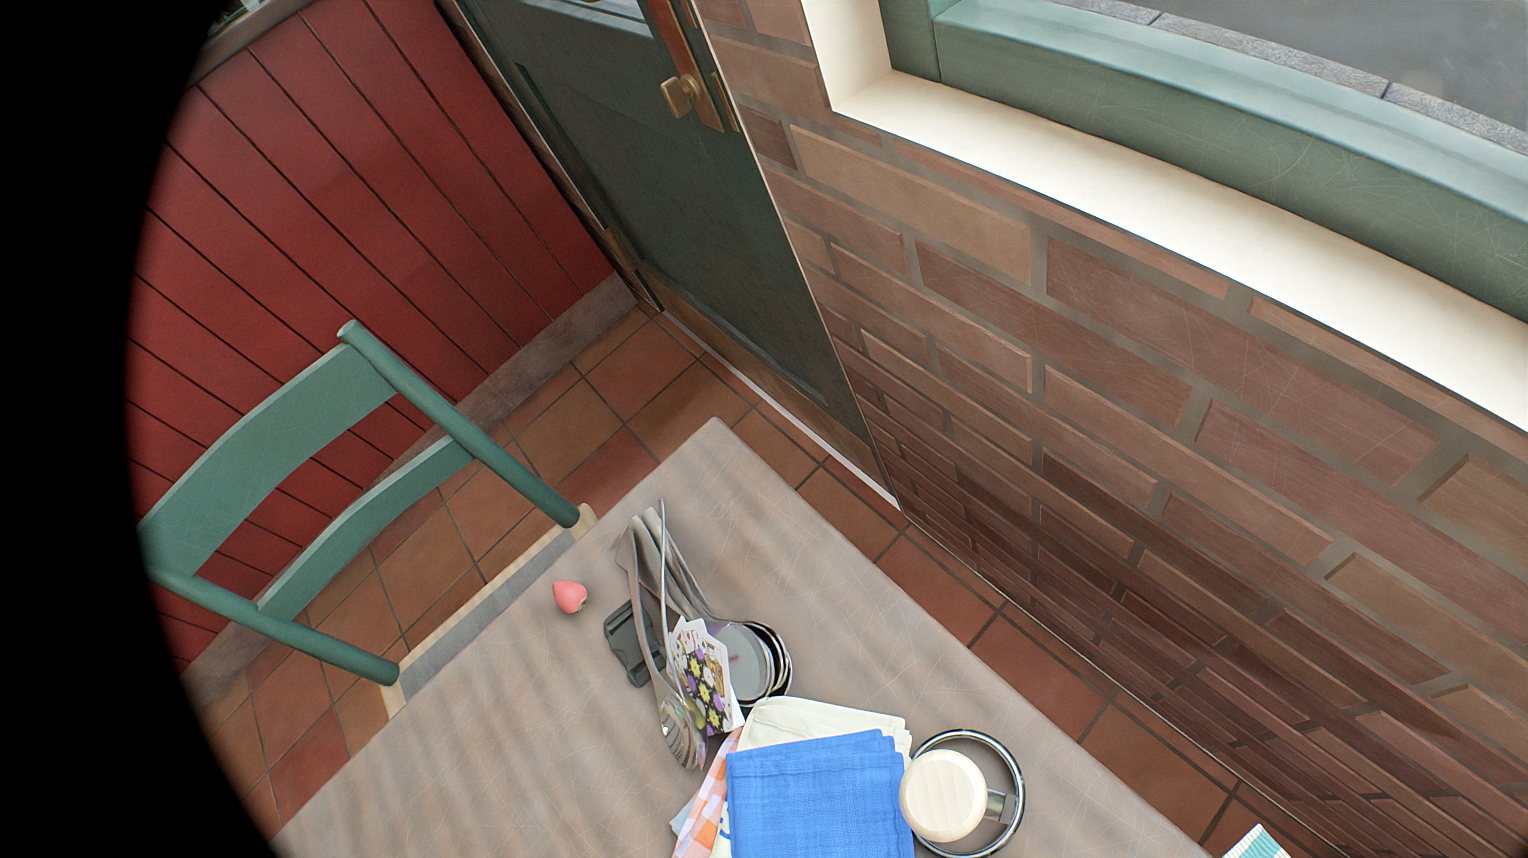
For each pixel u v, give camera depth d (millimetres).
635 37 606
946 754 271
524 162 1344
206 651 1211
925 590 1185
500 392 1588
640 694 422
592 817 377
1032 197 358
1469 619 318
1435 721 407
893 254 526
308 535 1321
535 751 408
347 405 593
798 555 465
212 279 958
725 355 1535
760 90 484
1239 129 295
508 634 464
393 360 603
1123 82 325
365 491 1406
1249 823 868
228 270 975
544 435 1570
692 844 351
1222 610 548
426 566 1401
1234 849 314
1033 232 381
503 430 1608
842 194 519
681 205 955
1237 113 290
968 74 402
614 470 1468
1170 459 442
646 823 371
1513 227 225
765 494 499
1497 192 230
